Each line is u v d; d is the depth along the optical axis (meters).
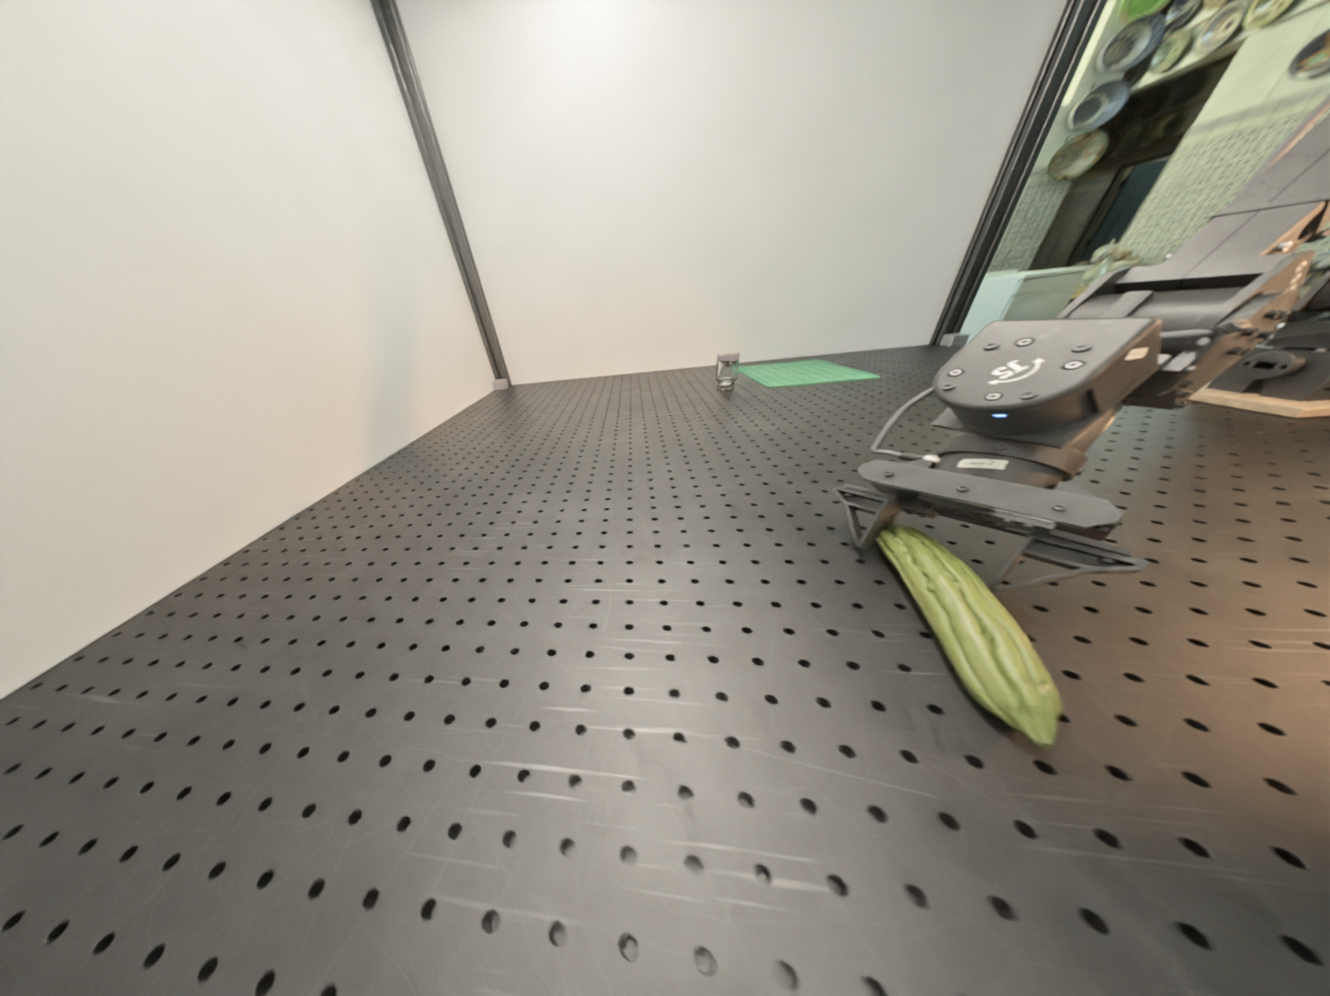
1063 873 0.131
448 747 0.196
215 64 0.439
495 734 0.199
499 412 0.905
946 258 0.917
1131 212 4.613
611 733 0.192
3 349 0.275
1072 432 0.204
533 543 0.363
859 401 0.647
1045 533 0.209
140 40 0.371
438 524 0.421
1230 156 2.637
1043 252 4.968
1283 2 2.357
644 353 1.150
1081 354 0.181
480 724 0.205
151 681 0.261
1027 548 0.223
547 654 0.243
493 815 0.166
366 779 0.186
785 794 0.161
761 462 0.469
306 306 0.536
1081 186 4.536
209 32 0.436
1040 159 3.484
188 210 0.400
